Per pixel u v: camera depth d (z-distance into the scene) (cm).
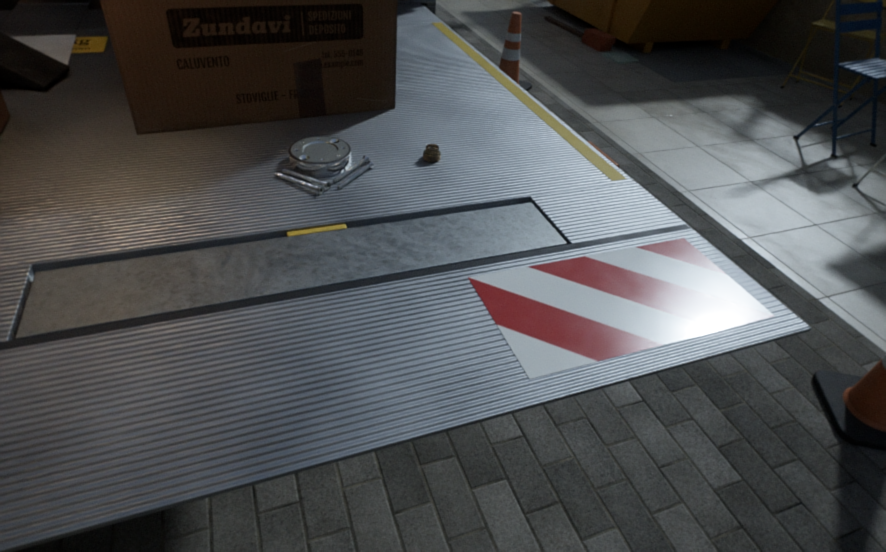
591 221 83.7
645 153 304.0
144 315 61.5
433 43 146.5
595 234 81.0
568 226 82.2
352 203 82.5
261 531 128.7
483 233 79.2
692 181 282.5
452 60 136.9
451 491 140.1
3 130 91.6
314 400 54.2
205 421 51.4
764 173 296.1
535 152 100.6
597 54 439.7
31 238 70.3
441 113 111.0
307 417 52.6
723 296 71.9
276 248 72.7
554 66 408.2
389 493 138.4
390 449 148.2
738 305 70.7
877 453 159.4
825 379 177.8
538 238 79.3
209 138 95.0
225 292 65.4
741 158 308.6
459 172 92.5
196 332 60.0
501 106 116.3
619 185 93.3
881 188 293.0
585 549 131.3
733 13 449.0
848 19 413.0
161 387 54.0
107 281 65.3
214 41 90.8
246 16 90.8
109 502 44.8
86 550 122.6
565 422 159.5
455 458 147.6
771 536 137.4
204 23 88.7
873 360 189.6
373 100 108.1
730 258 231.0
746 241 242.2
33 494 44.9
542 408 162.7
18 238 70.1
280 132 98.9
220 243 73.8
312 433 51.3
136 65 88.0
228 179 85.1
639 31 434.3
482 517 135.4
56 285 64.1
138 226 74.0
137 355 56.9
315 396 54.6
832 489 149.1
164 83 91.1
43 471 46.4
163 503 45.1
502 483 142.9
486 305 66.9
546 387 57.7
